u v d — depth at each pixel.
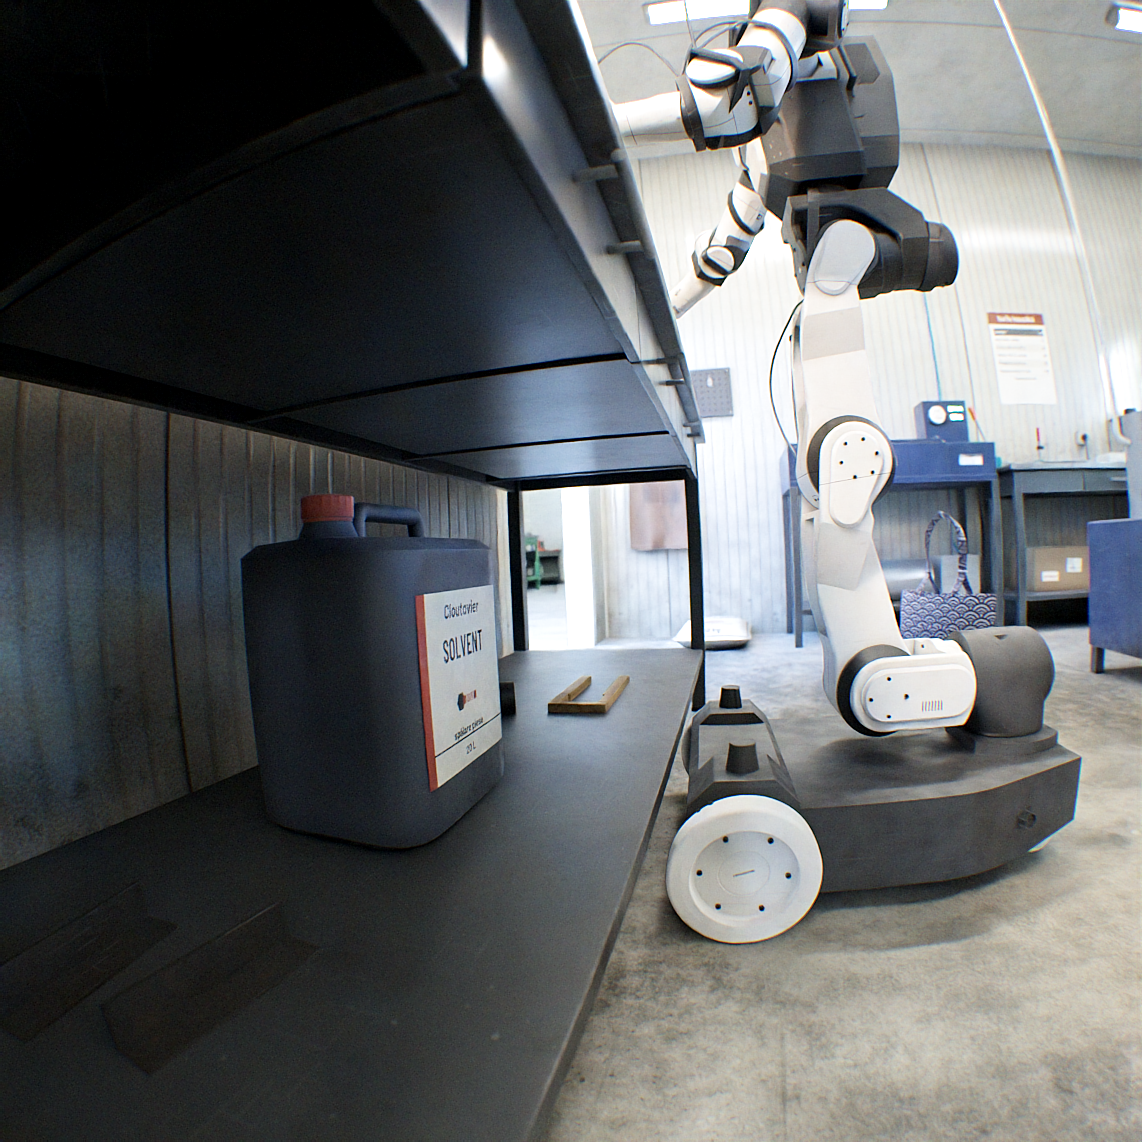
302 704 0.619
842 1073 0.438
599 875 0.556
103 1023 0.279
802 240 0.907
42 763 0.558
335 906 0.488
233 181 0.298
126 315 0.444
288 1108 0.247
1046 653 0.811
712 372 3.635
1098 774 0.971
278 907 0.420
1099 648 1.729
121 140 0.295
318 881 0.532
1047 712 1.433
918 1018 0.489
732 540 3.647
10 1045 0.230
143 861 0.522
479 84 0.242
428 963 0.411
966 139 3.113
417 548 0.634
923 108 2.896
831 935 0.679
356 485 1.309
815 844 0.674
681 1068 0.482
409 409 0.919
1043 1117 0.313
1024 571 2.689
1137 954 0.463
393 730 0.597
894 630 0.872
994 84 2.530
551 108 0.359
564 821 0.693
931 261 0.848
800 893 0.674
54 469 0.604
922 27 2.234
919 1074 0.411
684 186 3.673
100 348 0.500
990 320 3.190
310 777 0.619
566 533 3.540
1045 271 3.069
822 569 0.885
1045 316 3.088
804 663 2.586
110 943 0.366
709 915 0.702
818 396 0.893
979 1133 0.322
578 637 3.529
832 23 0.680
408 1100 0.267
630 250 0.533
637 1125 0.412
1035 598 2.677
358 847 0.616
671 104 0.699
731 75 0.642
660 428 1.167
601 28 2.501
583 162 0.454
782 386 3.554
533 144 0.316
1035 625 2.922
